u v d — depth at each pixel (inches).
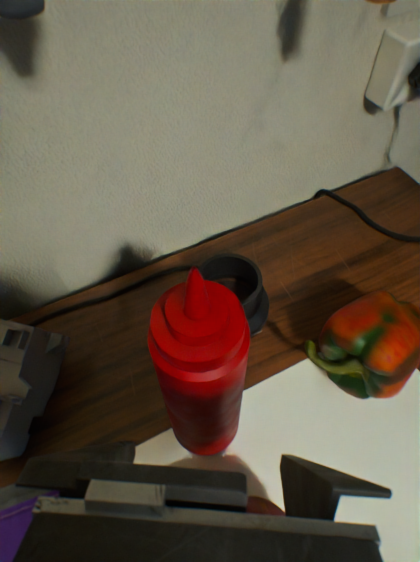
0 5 6.00
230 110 14.52
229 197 17.86
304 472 6.78
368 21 14.50
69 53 10.84
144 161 14.42
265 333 15.58
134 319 16.00
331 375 13.77
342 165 19.96
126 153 13.84
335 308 16.18
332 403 13.98
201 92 13.47
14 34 9.99
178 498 5.02
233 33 12.51
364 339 12.18
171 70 12.45
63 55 10.81
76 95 11.70
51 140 12.32
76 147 12.85
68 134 12.43
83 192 14.19
